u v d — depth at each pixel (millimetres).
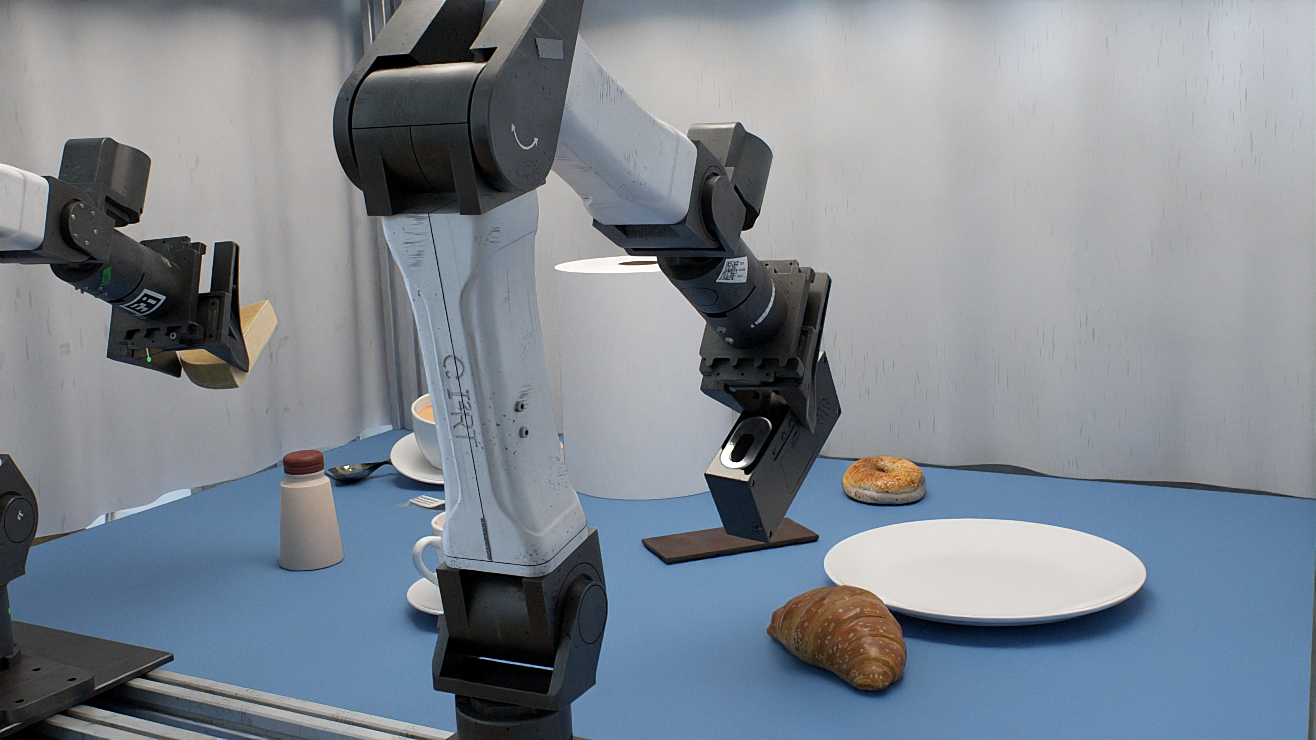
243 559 1364
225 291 1208
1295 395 1416
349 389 1880
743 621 1136
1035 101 1505
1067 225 1499
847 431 1668
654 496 1519
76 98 1494
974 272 1578
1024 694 971
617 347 1496
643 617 1156
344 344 1867
